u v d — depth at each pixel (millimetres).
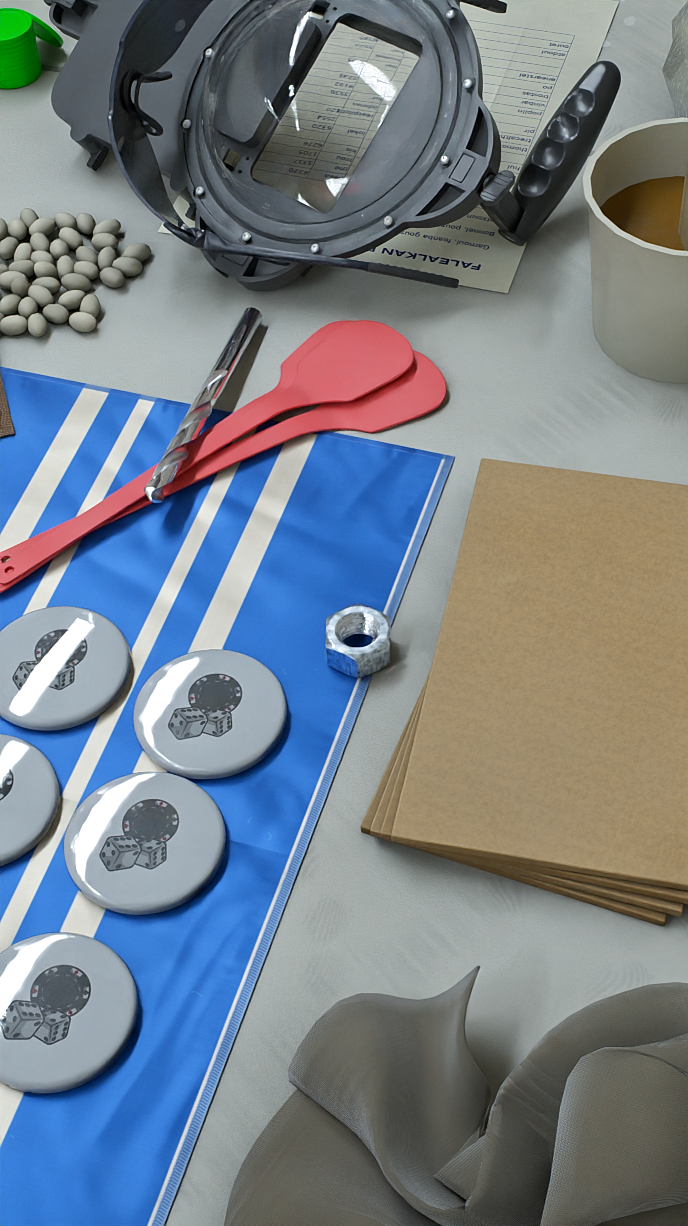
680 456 749
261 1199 547
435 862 633
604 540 699
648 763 634
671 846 613
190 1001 603
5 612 710
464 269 826
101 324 813
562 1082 518
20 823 641
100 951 609
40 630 695
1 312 813
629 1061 474
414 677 684
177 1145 571
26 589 717
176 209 861
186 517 738
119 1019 593
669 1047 472
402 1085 556
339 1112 561
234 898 626
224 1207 559
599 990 600
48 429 772
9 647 691
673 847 613
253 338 804
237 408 777
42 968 605
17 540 733
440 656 667
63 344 806
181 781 650
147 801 645
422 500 738
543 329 800
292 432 759
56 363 799
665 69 864
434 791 631
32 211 853
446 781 633
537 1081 521
